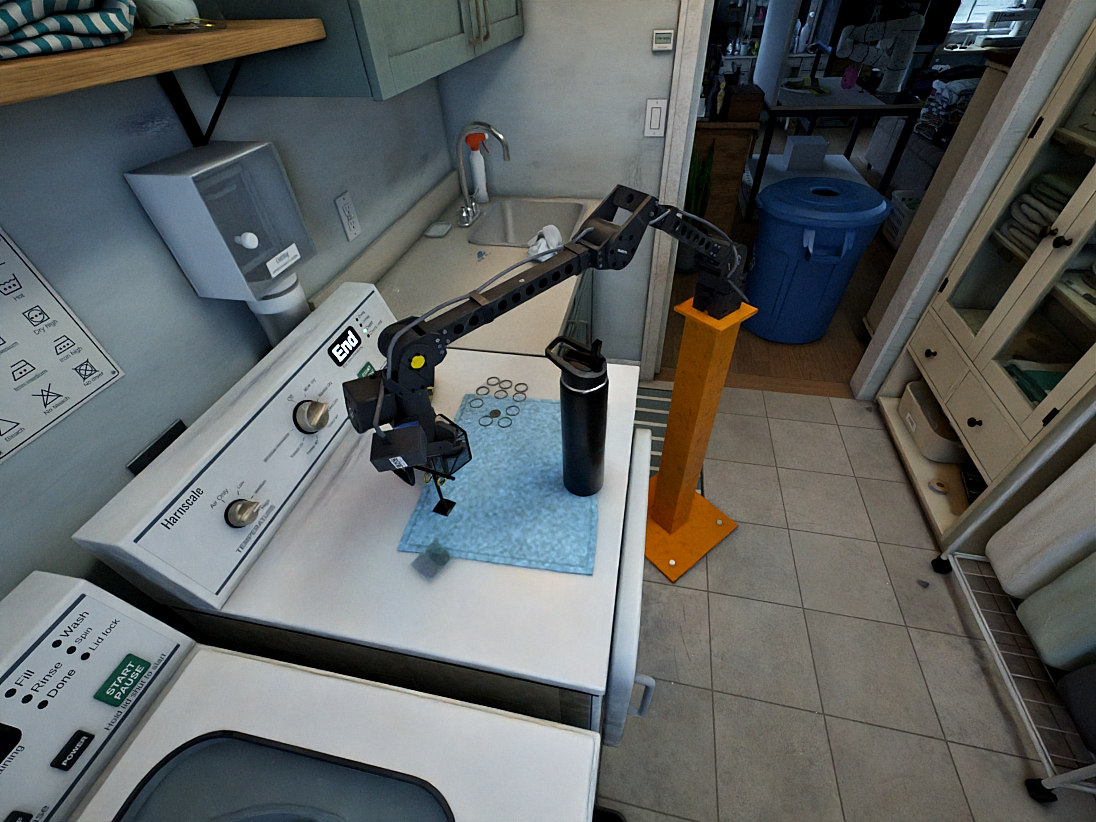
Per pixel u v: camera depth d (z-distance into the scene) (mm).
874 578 1650
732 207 3270
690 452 1479
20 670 521
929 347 1852
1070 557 1230
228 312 977
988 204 1619
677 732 1343
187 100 853
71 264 709
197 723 582
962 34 5369
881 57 3558
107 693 580
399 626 686
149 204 788
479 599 710
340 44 804
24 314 659
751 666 1460
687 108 1644
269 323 987
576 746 548
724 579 1665
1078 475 1200
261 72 859
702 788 1252
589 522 797
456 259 1559
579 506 821
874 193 2303
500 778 530
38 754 527
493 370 1117
